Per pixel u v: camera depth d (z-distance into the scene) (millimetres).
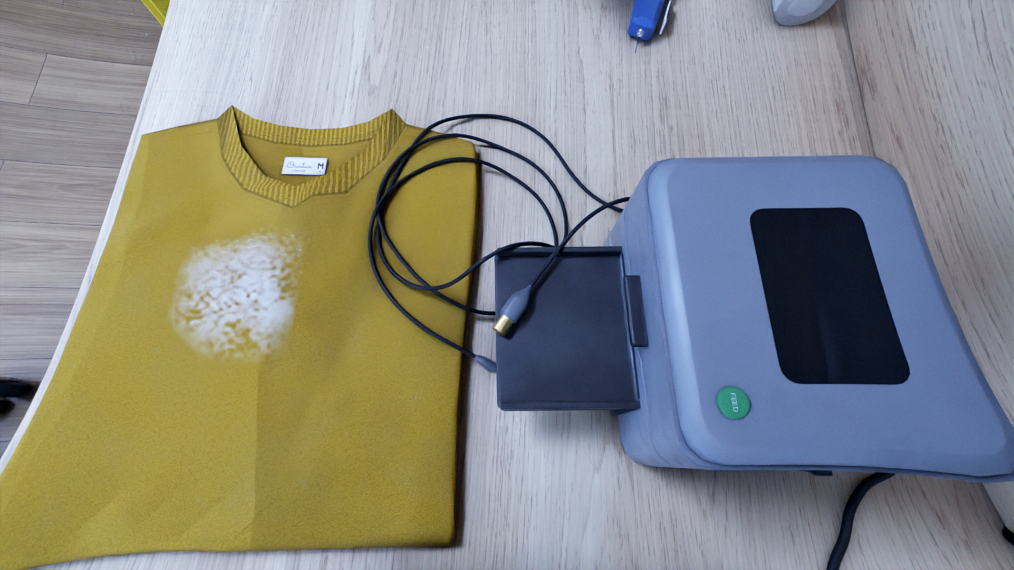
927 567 401
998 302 402
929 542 406
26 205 1474
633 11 548
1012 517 406
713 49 561
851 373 300
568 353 385
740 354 303
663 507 408
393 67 548
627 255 391
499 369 380
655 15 542
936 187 449
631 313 351
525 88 541
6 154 1524
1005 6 427
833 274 320
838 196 339
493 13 574
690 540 401
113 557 394
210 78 539
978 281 414
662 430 321
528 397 374
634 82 545
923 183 460
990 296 407
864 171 345
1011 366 396
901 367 302
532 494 410
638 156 515
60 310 1376
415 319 428
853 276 320
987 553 407
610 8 578
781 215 333
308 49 554
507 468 416
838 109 536
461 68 549
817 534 404
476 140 508
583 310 396
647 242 343
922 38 479
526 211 493
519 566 393
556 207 495
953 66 449
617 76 548
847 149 520
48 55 1639
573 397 374
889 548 403
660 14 576
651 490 412
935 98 459
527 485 412
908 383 299
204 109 526
